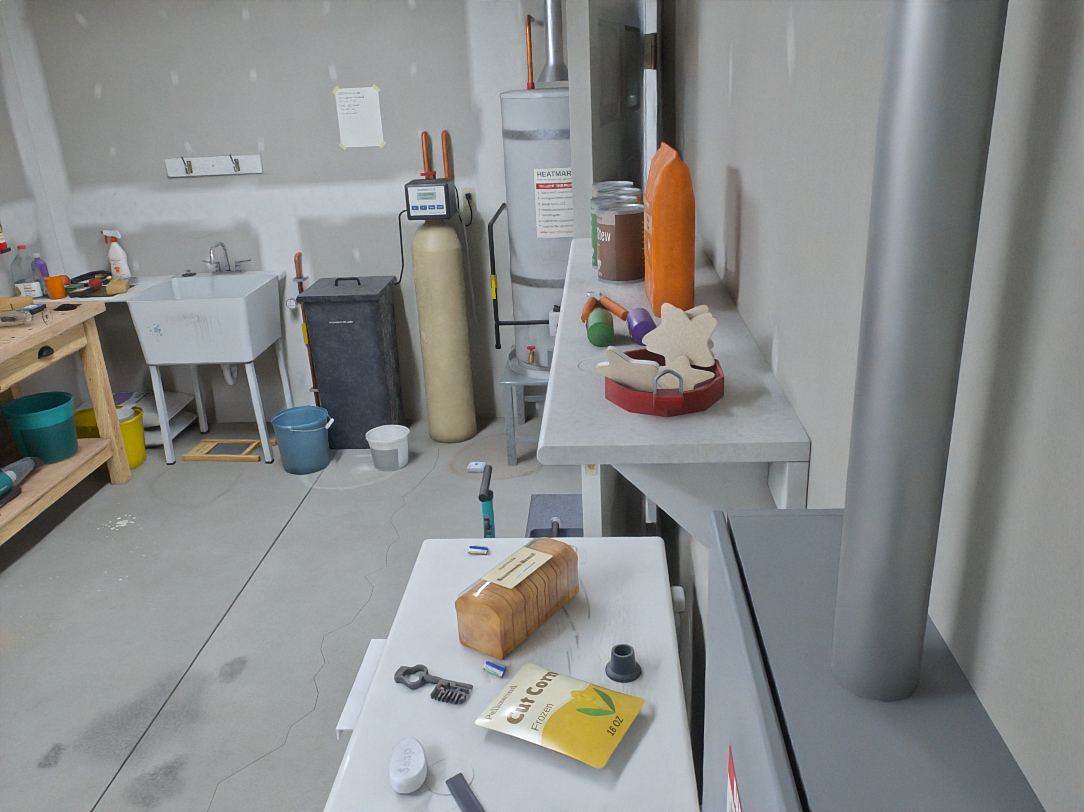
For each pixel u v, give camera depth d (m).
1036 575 0.366
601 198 1.455
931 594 0.487
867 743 0.403
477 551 1.882
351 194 4.528
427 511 3.909
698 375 0.890
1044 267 0.354
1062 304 0.341
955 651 0.454
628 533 2.606
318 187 4.526
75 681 2.903
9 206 4.347
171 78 4.377
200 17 4.265
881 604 0.410
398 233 4.587
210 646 3.048
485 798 1.252
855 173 0.617
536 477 4.179
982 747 0.397
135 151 4.519
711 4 1.391
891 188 0.351
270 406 4.994
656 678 1.478
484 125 4.362
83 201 4.632
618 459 0.785
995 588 0.406
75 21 4.308
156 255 4.714
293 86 4.353
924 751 0.396
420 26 4.216
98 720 2.719
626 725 1.346
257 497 4.121
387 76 4.308
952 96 0.328
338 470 4.360
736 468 0.869
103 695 2.830
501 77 4.275
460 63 4.265
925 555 0.401
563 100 3.724
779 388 0.892
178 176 4.552
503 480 4.166
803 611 0.500
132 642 3.092
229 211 4.601
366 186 4.509
